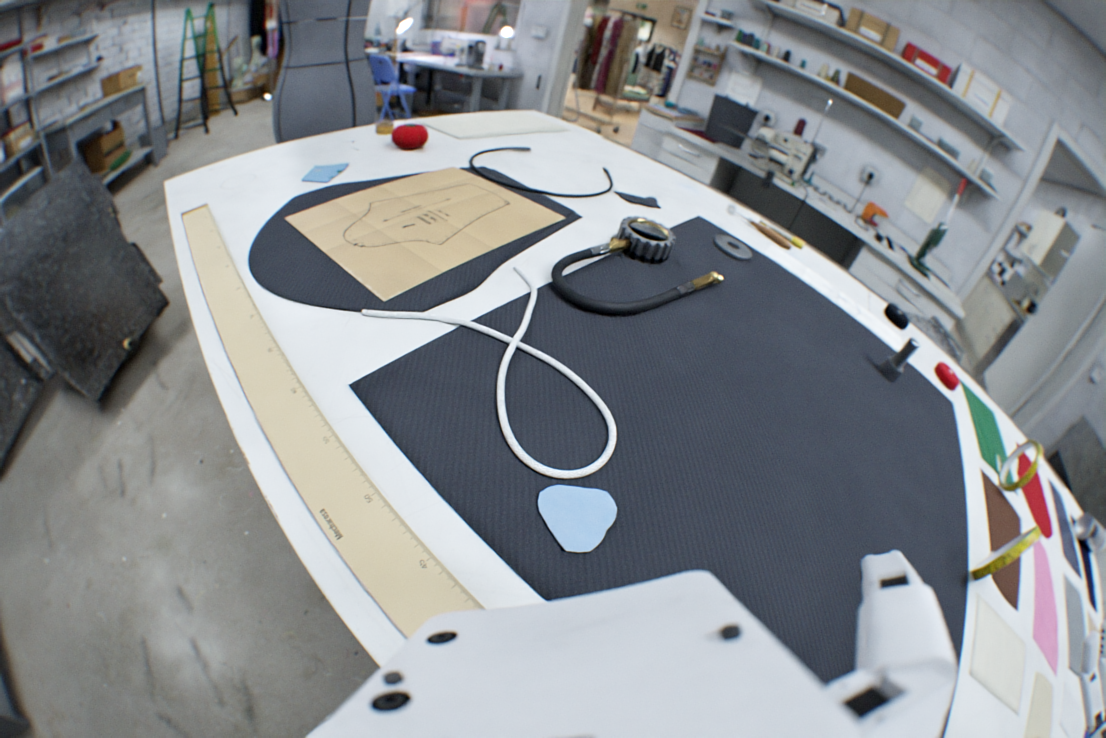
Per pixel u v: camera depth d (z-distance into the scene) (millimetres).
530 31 2735
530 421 277
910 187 1577
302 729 574
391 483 225
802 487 276
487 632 83
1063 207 1855
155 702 443
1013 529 266
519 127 820
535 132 823
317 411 238
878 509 270
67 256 666
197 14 2609
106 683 390
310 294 320
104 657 439
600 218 540
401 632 166
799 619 197
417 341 310
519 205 512
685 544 230
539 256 434
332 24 672
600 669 58
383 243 393
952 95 1040
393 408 260
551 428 276
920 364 490
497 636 80
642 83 6456
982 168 1180
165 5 1949
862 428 342
